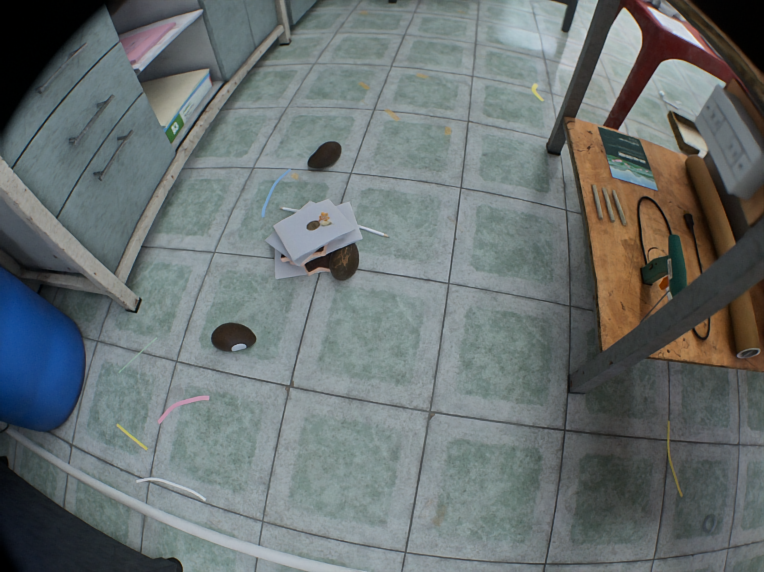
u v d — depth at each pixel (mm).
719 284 367
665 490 778
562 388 863
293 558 729
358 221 999
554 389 862
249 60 1114
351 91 1193
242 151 1095
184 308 916
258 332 898
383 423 835
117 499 743
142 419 820
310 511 771
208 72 979
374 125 1127
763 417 829
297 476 794
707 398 853
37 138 431
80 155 576
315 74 1237
